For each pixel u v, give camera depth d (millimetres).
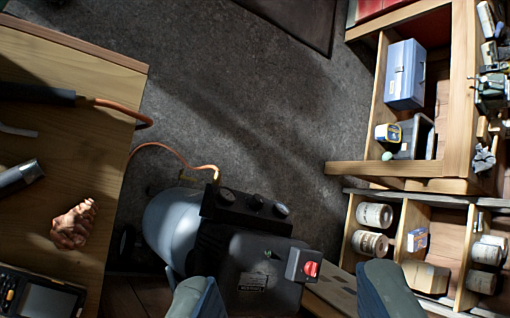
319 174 2002
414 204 1779
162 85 1385
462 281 1373
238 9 1604
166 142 1405
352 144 2191
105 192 457
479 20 1334
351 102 2172
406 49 1806
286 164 1833
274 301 697
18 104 384
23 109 388
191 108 1471
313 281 720
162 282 1271
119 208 1294
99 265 454
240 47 1620
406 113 2068
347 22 2117
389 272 82
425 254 1895
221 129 1570
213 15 1520
